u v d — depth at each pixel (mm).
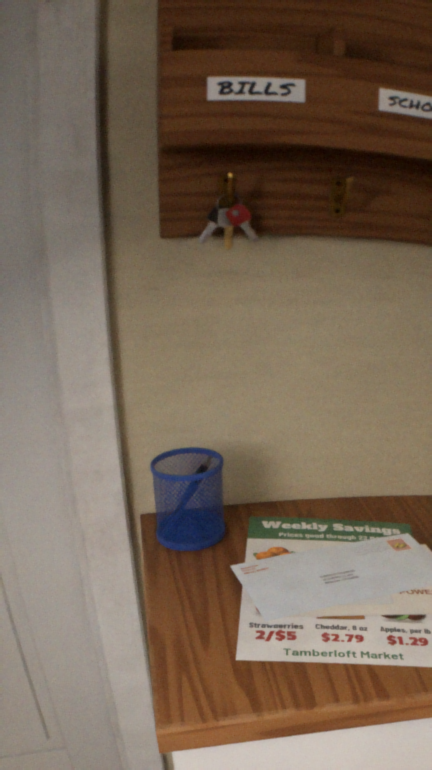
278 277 590
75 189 455
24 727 1204
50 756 1272
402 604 658
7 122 438
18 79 390
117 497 756
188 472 766
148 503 788
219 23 317
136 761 1121
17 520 886
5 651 1063
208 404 701
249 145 408
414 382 714
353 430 757
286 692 578
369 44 348
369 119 383
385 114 379
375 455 789
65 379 626
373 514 795
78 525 790
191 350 645
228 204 500
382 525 776
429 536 764
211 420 718
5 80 386
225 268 573
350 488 822
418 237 551
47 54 312
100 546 803
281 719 566
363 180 492
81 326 582
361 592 667
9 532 897
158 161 450
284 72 336
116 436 695
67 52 316
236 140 394
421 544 750
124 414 690
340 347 668
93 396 650
